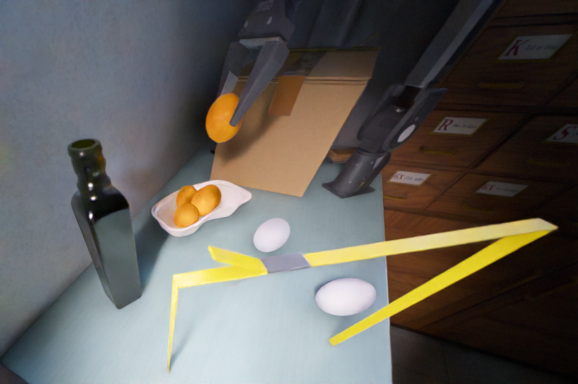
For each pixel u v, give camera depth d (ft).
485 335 3.024
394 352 3.518
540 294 2.362
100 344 1.127
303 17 2.383
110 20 0.945
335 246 1.402
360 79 1.185
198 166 2.186
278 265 0.435
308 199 1.719
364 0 2.022
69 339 1.158
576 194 1.861
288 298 1.201
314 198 1.721
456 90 1.750
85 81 0.954
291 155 1.577
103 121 1.126
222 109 1.003
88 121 1.047
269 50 0.805
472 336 3.117
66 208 1.137
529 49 1.505
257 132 1.578
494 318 2.813
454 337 3.258
